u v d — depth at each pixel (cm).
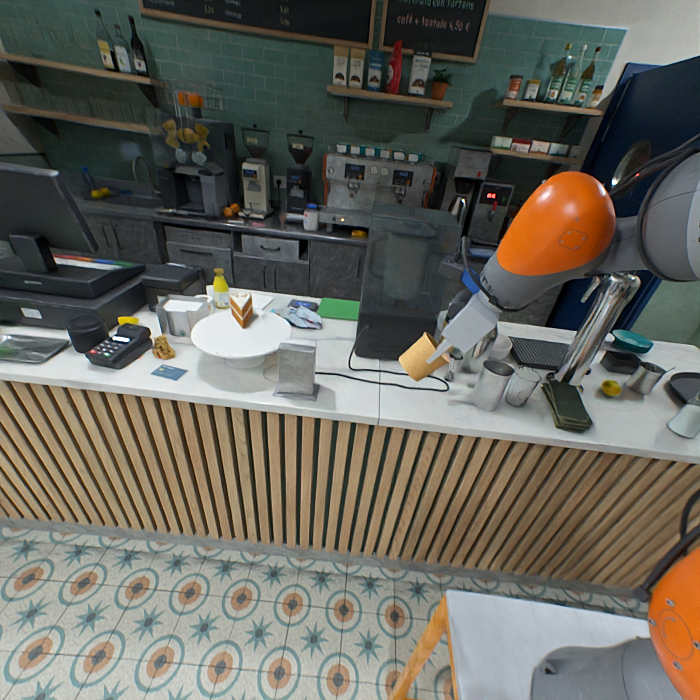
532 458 102.7
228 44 240.7
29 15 240.8
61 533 146.5
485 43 232.8
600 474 104.9
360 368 110.7
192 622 125.8
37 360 94.7
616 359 122.9
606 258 52.1
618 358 129.4
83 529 144.5
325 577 142.8
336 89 233.0
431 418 94.6
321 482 115.0
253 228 244.3
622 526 118.7
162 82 248.2
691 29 225.7
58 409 104.3
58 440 112.1
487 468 106.4
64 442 111.3
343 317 136.3
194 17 233.3
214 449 109.1
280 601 133.9
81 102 265.0
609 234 47.1
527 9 223.5
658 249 37.4
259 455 109.3
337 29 231.7
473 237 270.3
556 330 151.0
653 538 121.9
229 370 102.5
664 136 199.8
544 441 94.1
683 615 31.9
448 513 120.8
